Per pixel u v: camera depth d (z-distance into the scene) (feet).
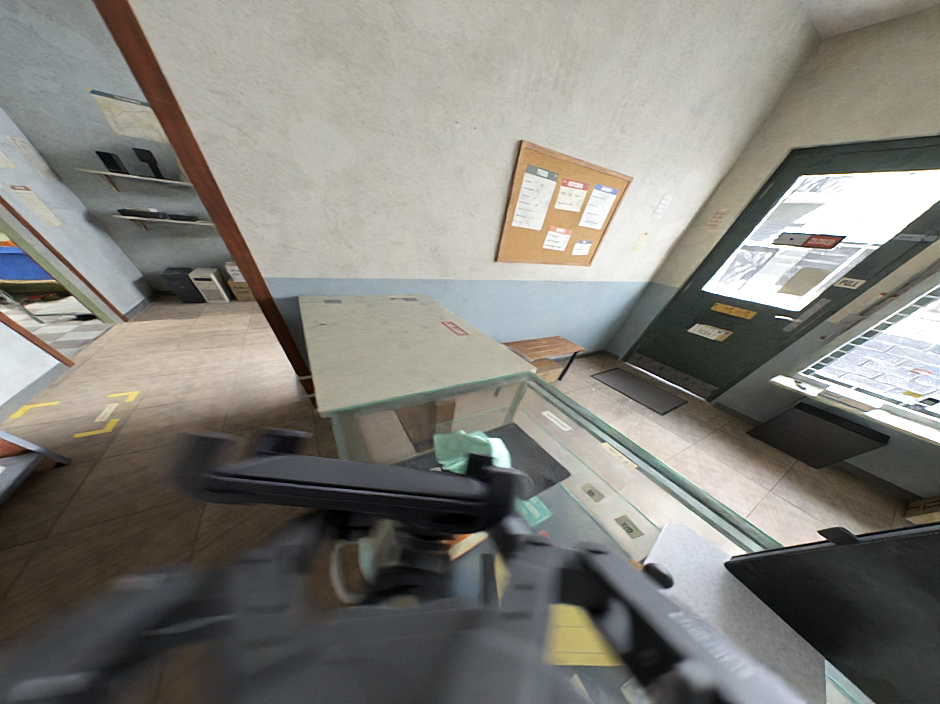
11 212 5.663
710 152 5.216
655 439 5.896
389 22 2.416
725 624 0.968
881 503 4.998
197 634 0.202
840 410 5.527
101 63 6.445
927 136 4.080
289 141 2.673
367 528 0.365
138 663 0.186
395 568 0.342
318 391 1.907
